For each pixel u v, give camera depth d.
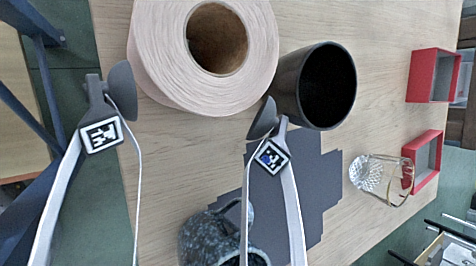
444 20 0.544
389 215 0.543
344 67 0.240
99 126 0.104
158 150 0.227
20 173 0.521
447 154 2.567
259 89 0.162
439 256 2.235
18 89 0.498
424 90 0.464
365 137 0.432
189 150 0.244
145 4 0.115
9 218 0.294
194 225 0.230
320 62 0.255
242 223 0.107
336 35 0.344
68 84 0.659
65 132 0.672
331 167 0.387
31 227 0.278
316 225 0.389
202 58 0.234
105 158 0.738
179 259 0.212
